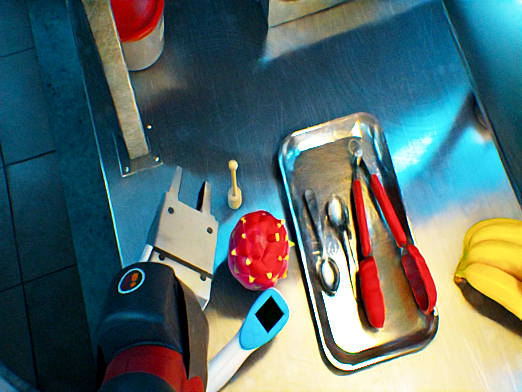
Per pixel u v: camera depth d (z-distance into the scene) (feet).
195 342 1.800
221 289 3.214
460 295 3.251
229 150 3.444
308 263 3.229
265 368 3.106
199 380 1.780
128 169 3.379
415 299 3.232
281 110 3.528
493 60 1.607
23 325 6.105
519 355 3.173
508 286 2.962
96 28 2.552
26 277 6.241
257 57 3.622
